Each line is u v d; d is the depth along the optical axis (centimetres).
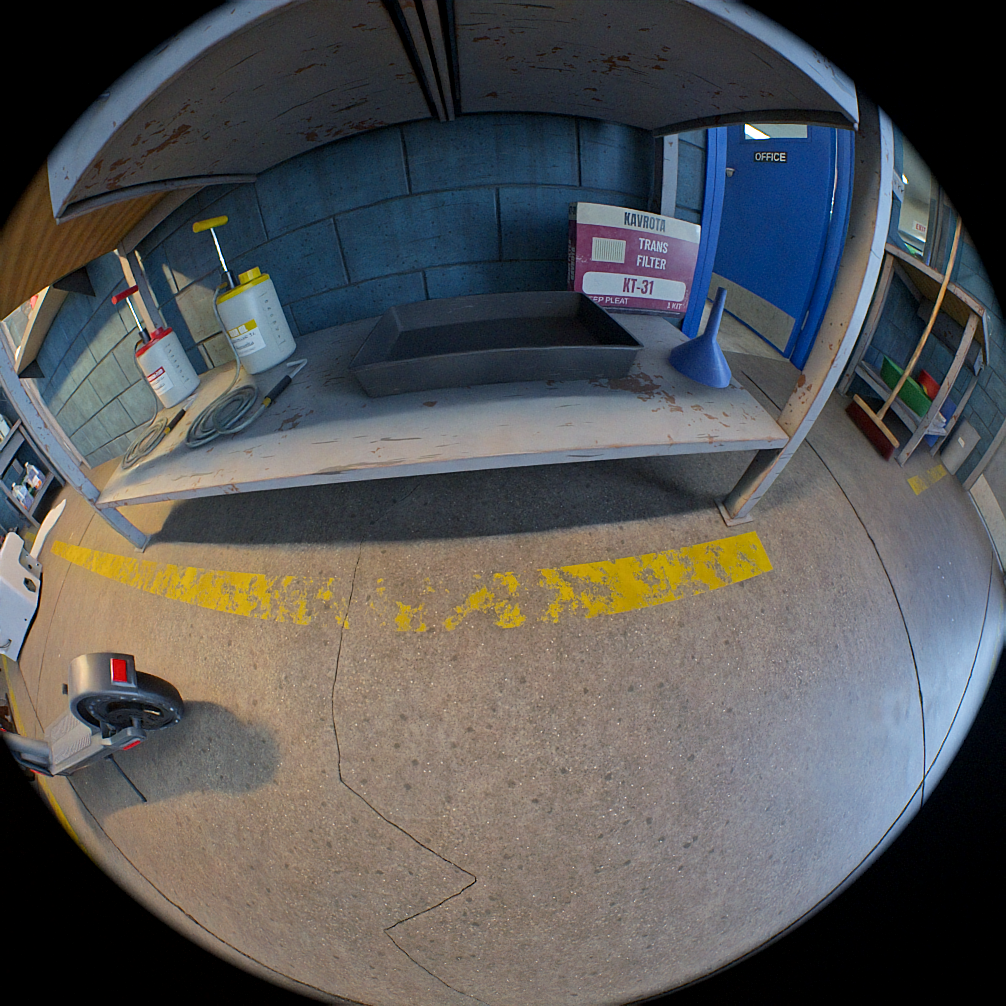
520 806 23.5
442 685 35.6
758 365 91.4
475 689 35.1
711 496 51.9
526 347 36.1
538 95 22.4
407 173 45.4
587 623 39.9
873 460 51.2
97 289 32.9
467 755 28.9
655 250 48.7
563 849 18.2
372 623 42.0
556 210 53.8
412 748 29.6
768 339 107.0
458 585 45.7
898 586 24.0
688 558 44.2
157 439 47.7
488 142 40.2
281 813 19.6
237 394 51.8
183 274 48.2
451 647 39.3
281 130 18.6
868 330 51.1
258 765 24.5
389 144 38.5
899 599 22.1
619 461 60.1
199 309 58.8
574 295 55.3
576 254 50.9
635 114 23.4
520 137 39.1
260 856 12.4
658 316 61.7
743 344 105.7
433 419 37.2
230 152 17.1
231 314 44.9
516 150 41.9
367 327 65.8
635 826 18.7
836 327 17.7
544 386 40.5
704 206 45.1
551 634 39.4
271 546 52.1
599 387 39.7
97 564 47.0
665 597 40.5
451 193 50.3
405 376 39.2
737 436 31.7
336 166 40.3
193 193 28.5
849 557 35.0
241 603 43.6
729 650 32.6
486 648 38.9
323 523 55.3
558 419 35.4
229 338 47.5
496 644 39.2
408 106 24.1
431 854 18.5
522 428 34.8
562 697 33.3
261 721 29.8
